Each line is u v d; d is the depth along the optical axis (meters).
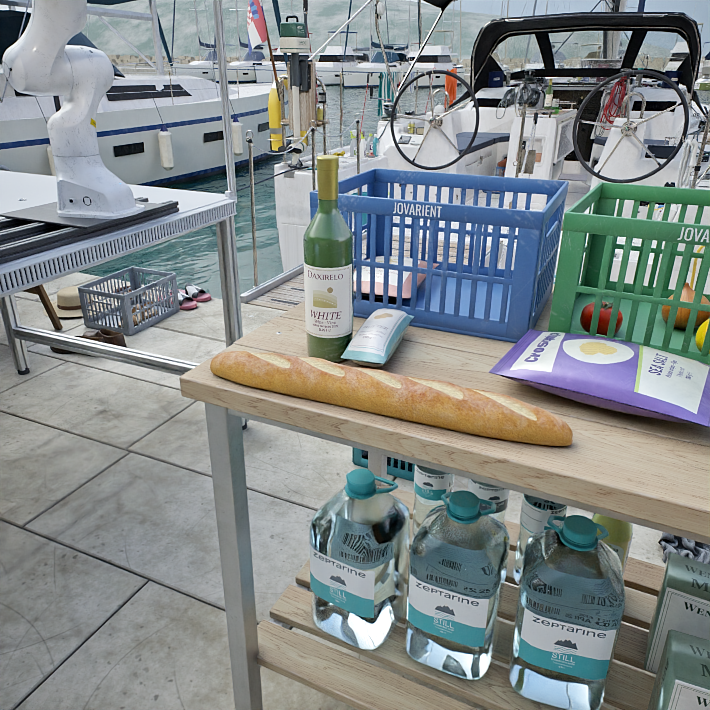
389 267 1.107
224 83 1.943
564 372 0.851
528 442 0.782
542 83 8.036
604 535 1.073
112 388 2.736
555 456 0.763
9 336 2.779
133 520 1.955
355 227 1.322
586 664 1.066
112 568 1.774
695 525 0.688
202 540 1.874
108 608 1.647
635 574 1.419
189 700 1.414
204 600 1.673
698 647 1.006
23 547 1.851
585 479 0.724
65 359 2.997
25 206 1.910
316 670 1.191
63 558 1.810
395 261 1.258
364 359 0.932
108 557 1.812
